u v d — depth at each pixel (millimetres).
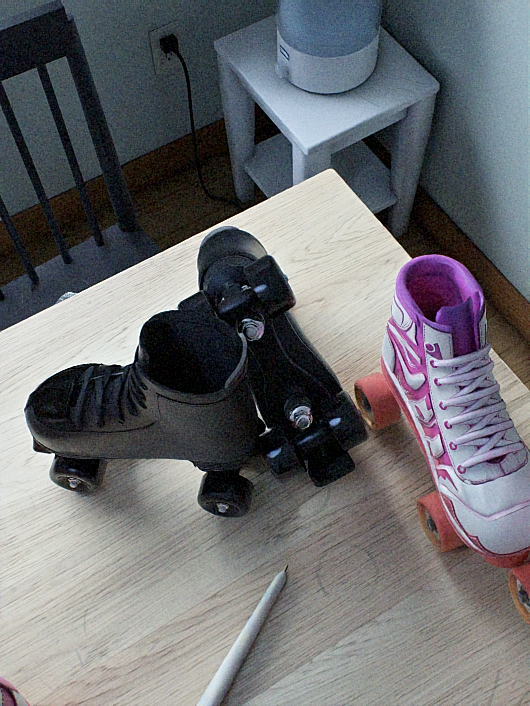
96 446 941
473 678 925
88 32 1833
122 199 1539
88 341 1138
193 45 2004
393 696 919
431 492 980
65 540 1009
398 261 1187
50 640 955
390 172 2065
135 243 1586
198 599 973
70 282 1548
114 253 1576
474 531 878
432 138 1958
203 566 990
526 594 929
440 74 1820
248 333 903
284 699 920
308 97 1758
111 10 1824
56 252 2153
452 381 861
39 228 2146
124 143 2109
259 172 2076
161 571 989
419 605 963
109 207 2217
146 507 1026
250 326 903
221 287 946
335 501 1024
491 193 1862
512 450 878
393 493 1027
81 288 1541
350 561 989
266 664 937
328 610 963
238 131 2002
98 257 1573
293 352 987
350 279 1175
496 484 872
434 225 2103
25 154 1390
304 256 1195
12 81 1822
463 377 857
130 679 934
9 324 1508
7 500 1035
